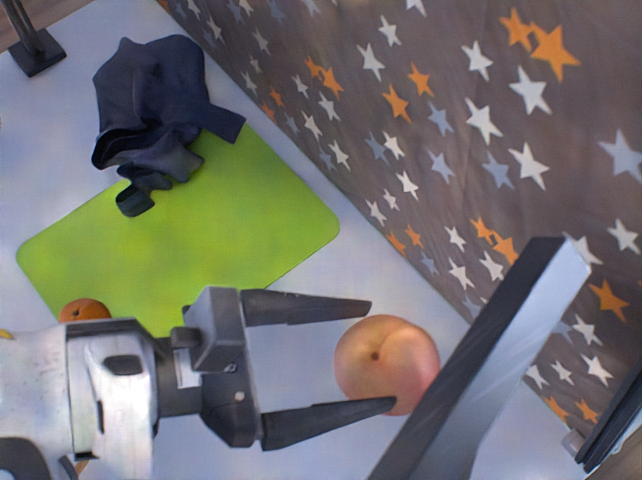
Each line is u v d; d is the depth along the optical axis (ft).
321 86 2.901
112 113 3.582
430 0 2.017
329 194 3.387
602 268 2.082
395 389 2.057
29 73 3.777
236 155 3.498
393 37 2.275
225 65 3.671
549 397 2.841
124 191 3.285
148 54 3.559
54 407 1.774
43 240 3.363
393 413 2.114
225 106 3.644
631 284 2.016
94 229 3.371
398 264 3.211
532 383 2.893
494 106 2.057
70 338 1.832
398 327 2.114
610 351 2.298
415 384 2.068
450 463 1.351
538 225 2.220
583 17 1.609
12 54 3.828
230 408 1.885
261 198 3.386
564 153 1.927
